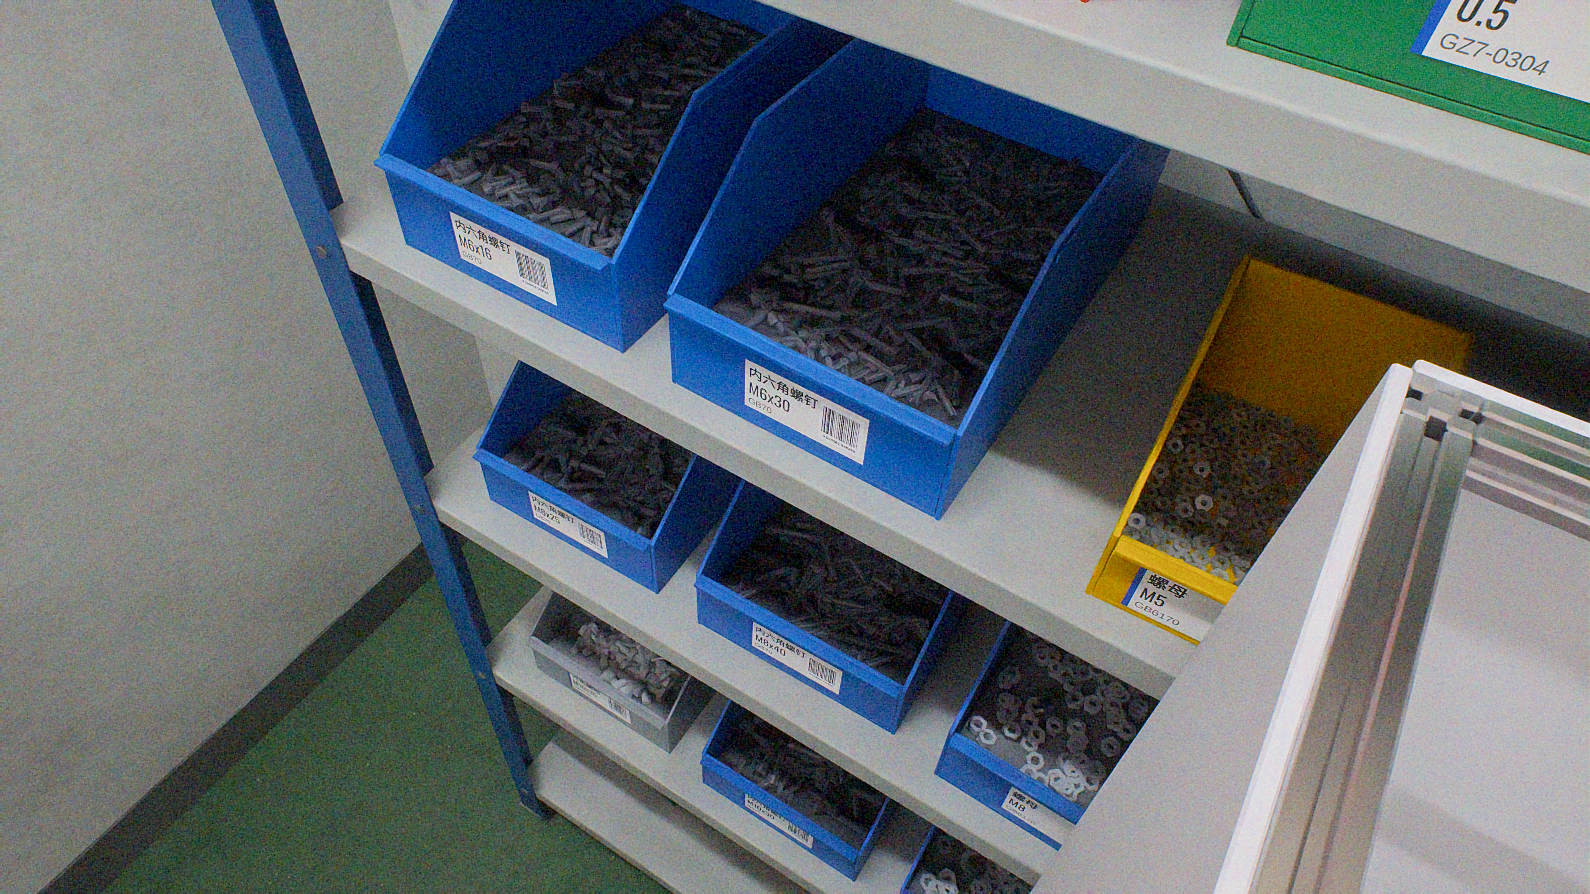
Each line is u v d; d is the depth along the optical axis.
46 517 1.185
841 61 0.687
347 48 1.253
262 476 1.436
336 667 1.763
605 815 1.523
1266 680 0.267
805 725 0.879
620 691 1.176
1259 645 0.302
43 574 1.214
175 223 1.161
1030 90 0.392
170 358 1.230
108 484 1.234
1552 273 0.335
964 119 0.837
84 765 1.393
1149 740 0.453
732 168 0.629
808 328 0.668
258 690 1.624
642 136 0.784
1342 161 0.348
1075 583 0.602
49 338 1.097
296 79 0.720
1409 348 0.614
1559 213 0.323
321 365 1.439
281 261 1.305
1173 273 0.787
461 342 1.677
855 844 1.126
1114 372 0.716
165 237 1.158
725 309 0.680
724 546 0.902
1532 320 0.770
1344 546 0.272
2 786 1.297
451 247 0.735
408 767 1.658
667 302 0.626
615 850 1.508
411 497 1.021
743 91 0.690
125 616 1.341
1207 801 0.266
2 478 1.121
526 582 1.887
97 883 1.505
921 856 1.055
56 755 1.346
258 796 1.618
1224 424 0.680
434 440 1.728
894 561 0.944
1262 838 0.221
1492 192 0.329
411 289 0.755
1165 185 0.860
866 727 0.881
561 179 0.736
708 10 0.909
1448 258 0.792
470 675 1.764
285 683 1.666
